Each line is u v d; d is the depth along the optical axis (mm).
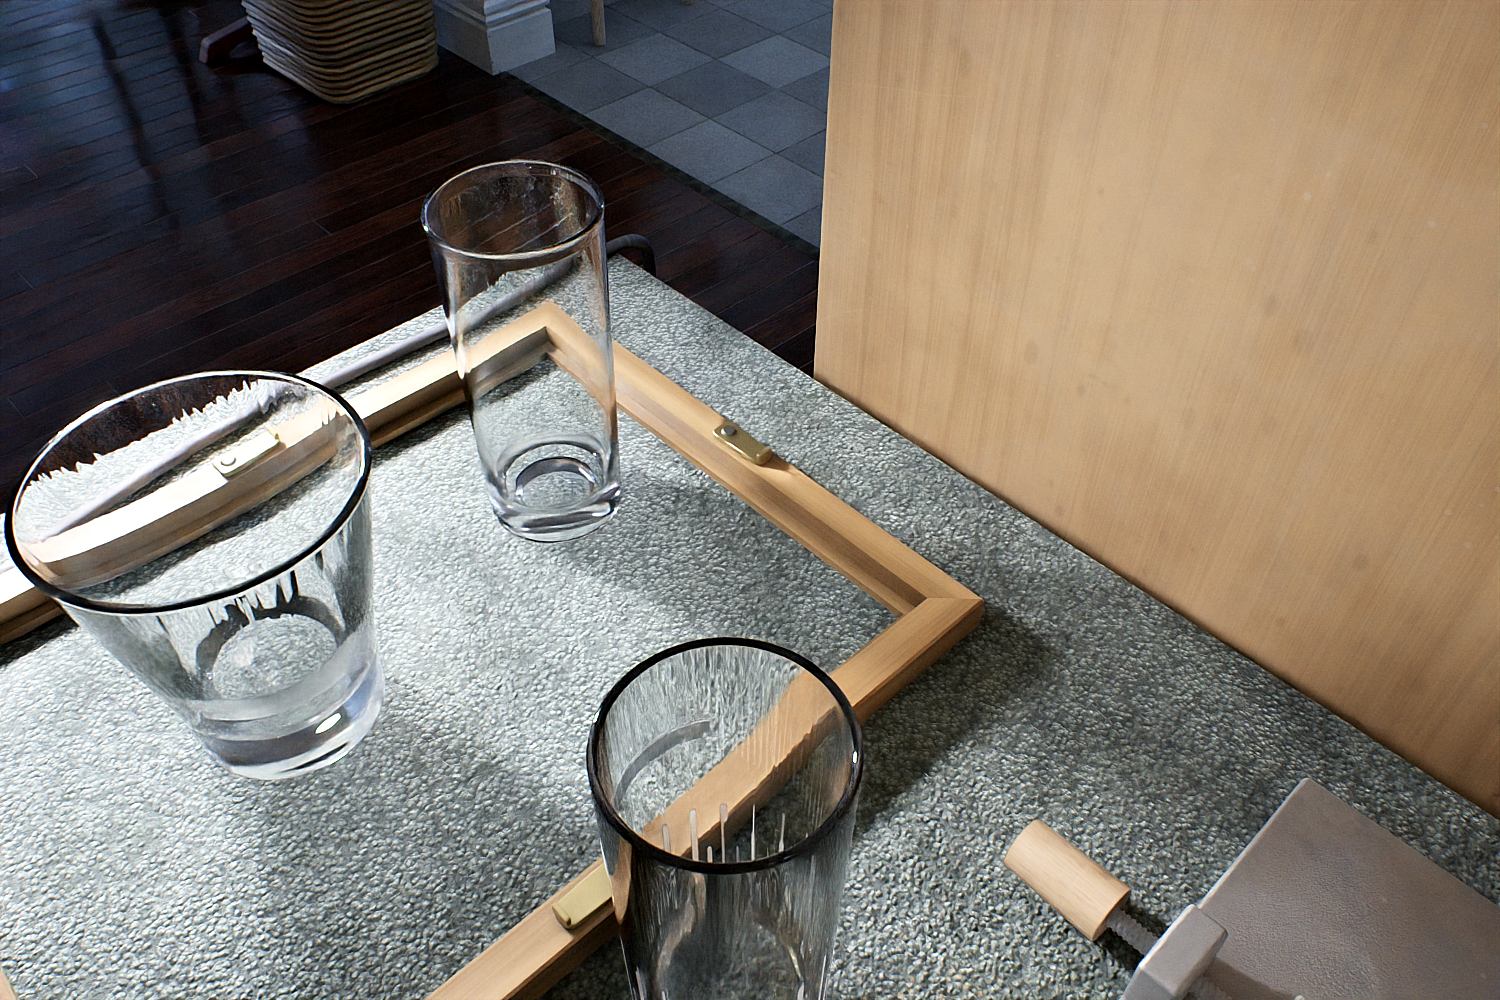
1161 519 525
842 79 535
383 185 2373
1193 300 458
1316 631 493
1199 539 515
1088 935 382
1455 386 400
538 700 463
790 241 2242
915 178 532
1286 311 432
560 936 379
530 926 381
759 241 2243
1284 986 381
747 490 535
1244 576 507
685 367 607
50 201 2321
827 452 564
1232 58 400
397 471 552
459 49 2761
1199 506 506
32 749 445
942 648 474
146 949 392
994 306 535
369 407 557
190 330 2037
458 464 556
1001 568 513
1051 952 394
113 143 2480
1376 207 390
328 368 604
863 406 642
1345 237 402
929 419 607
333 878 410
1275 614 505
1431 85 360
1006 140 485
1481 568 425
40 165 2415
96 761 442
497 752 446
